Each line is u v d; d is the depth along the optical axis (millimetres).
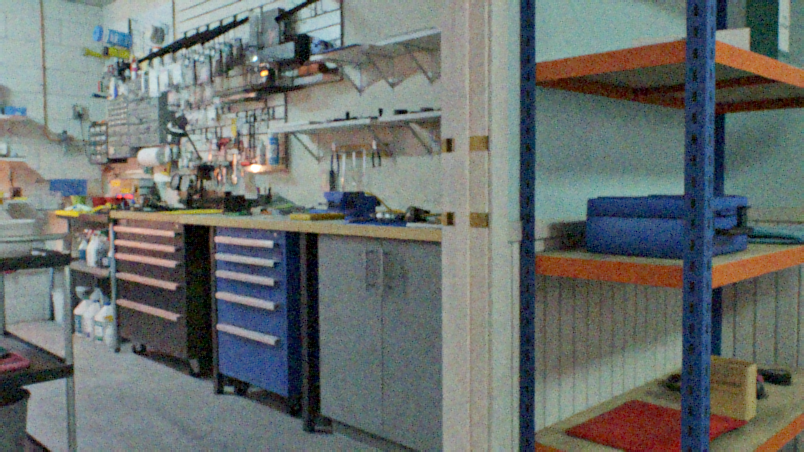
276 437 2962
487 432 1467
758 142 2222
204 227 3832
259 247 3223
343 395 2834
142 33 5323
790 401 1778
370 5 3500
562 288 1654
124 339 4884
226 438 2955
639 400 1797
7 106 5416
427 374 2486
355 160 3634
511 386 1524
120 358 4345
